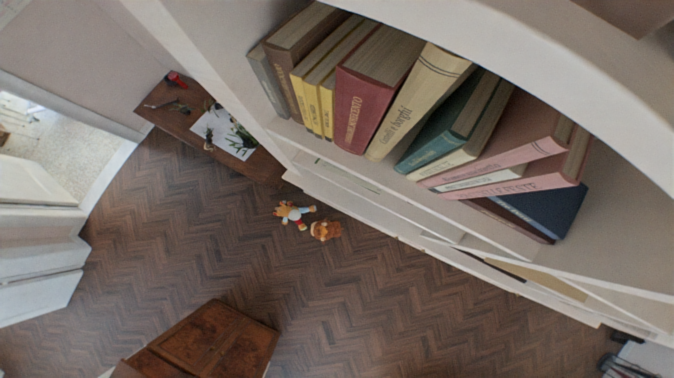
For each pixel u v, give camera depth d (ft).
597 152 1.210
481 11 0.192
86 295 5.427
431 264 5.709
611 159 1.078
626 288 0.670
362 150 1.205
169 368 2.673
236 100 0.977
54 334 5.120
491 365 5.156
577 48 0.178
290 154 2.127
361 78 0.586
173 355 2.953
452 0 0.196
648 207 0.740
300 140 1.341
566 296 2.036
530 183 0.629
